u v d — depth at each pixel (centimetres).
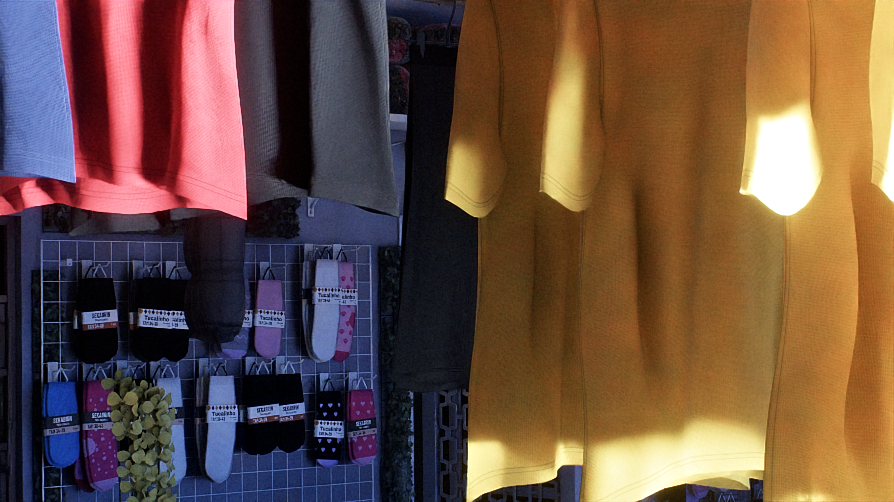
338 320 553.4
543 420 256.2
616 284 242.2
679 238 243.9
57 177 205.4
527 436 256.4
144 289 511.9
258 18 237.4
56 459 497.4
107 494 516.0
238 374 544.7
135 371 509.8
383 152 233.4
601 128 241.8
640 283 246.0
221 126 218.3
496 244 260.0
